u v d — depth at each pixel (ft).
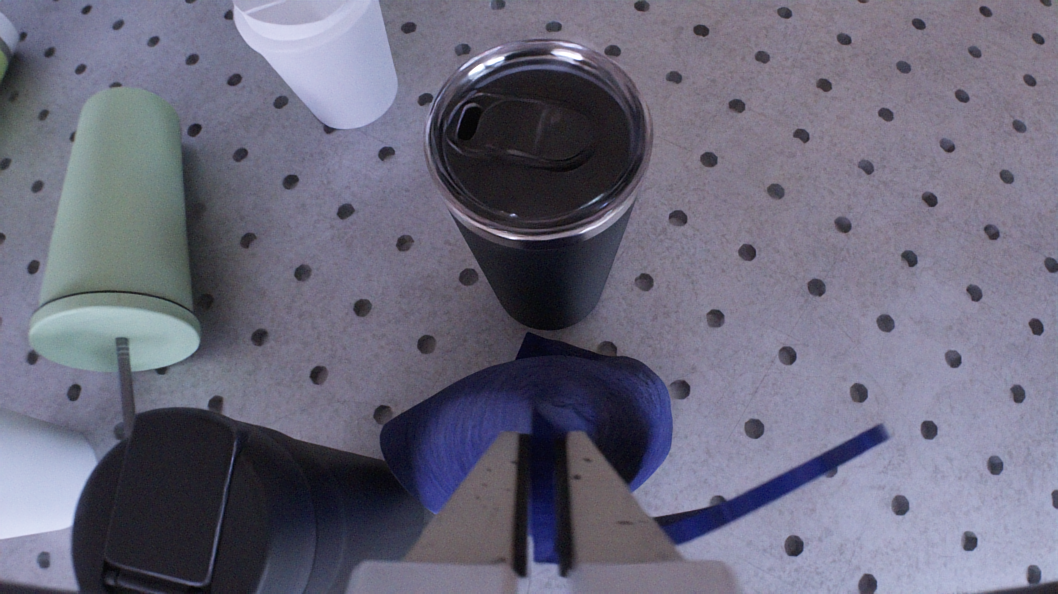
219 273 1.309
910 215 1.289
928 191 1.305
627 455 0.552
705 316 1.238
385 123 1.407
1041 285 1.227
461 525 0.257
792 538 1.137
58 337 1.022
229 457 0.539
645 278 1.300
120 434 1.232
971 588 1.052
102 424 1.215
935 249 1.262
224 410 1.216
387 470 1.014
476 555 0.238
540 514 0.307
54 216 1.376
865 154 1.338
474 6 1.504
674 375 1.204
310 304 1.279
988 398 1.160
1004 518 1.087
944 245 1.264
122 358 1.083
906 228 1.280
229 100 1.451
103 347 1.110
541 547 0.307
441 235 1.314
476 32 1.478
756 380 1.194
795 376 1.193
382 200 1.346
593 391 0.454
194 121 1.437
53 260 1.028
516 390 0.419
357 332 1.256
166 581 0.510
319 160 1.385
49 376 1.252
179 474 0.535
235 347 1.256
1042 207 1.283
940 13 1.459
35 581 1.115
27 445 0.987
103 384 1.242
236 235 1.336
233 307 1.284
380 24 1.215
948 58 1.415
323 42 1.088
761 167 1.336
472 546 0.244
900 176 1.318
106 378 1.245
